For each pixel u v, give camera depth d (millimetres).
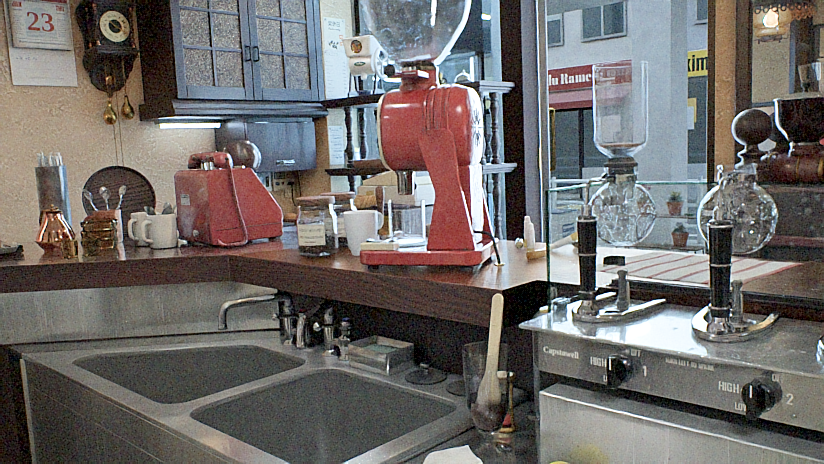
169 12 3151
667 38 6725
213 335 1832
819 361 797
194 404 1325
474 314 1256
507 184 3319
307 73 3721
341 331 1562
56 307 1824
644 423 870
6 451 1862
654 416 870
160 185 3499
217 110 3314
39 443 1732
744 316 1008
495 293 1218
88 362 1703
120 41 3190
